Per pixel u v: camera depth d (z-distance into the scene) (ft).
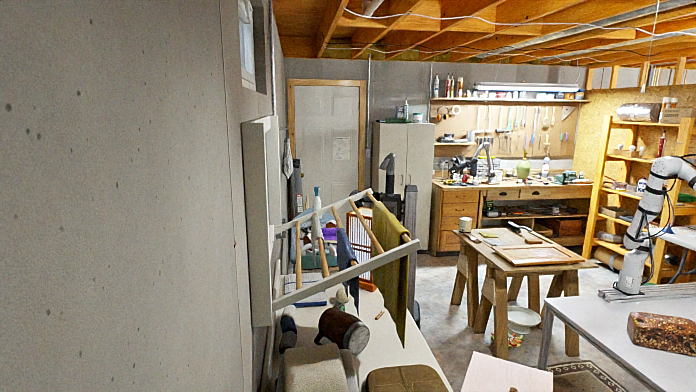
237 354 2.393
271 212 5.276
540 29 9.656
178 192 1.277
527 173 15.588
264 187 2.891
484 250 9.683
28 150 0.566
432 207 15.554
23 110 0.558
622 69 16.573
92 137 0.745
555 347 9.683
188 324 1.357
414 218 8.914
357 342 4.490
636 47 11.558
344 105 15.258
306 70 14.729
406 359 4.514
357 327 4.453
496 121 16.208
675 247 12.654
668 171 5.873
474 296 10.550
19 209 0.545
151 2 1.072
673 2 6.915
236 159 2.531
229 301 2.161
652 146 13.389
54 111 0.629
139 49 0.982
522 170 15.570
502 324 9.081
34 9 0.586
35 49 0.586
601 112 15.585
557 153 16.953
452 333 10.235
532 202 17.426
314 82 14.823
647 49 12.665
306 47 14.789
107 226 0.796
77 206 0.689
